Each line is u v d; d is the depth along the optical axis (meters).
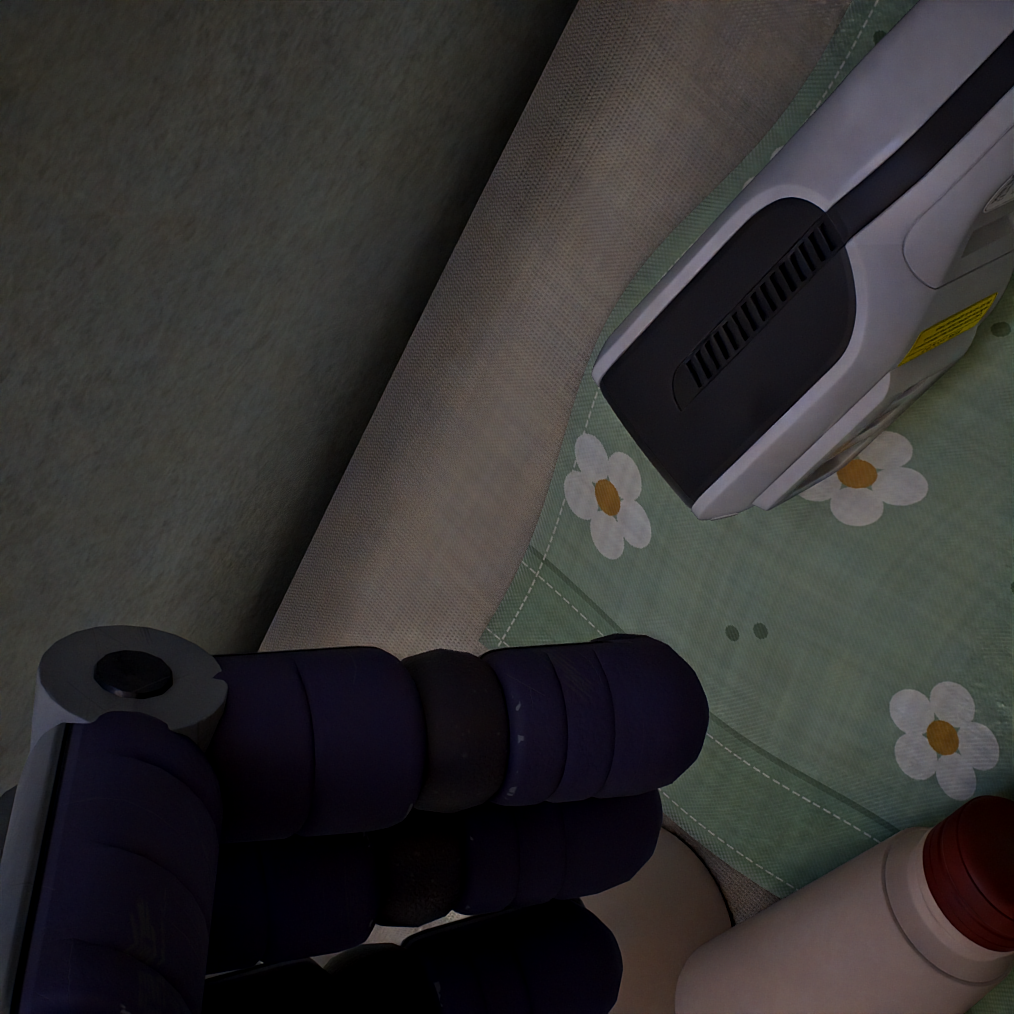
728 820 0.795
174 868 0.224
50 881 0.218
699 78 0.716
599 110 0.743
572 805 0.272
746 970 0.740
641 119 0.733
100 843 0.222
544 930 0.279
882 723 0.746
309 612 0.891
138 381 0.744
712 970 0.752
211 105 0.666
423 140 0.762
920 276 0.621
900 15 0.667
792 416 0.647
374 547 0.858
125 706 0.240
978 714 0.724
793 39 0.693
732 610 0.768
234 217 0.716
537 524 0.805
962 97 0.597
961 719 0.728
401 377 0.829
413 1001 0.273
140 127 0.649
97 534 0.794
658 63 0.723
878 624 0.736
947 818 0.710
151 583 0.847
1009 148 0.598
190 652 0.248
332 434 0.865
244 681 0.246
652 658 0.263
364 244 0.783
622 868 0.275
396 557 0.851
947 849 0.698
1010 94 0.589
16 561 0.768
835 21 0.683
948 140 0.603
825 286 0.628
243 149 0.693
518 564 0.818
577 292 0.768
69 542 0.784
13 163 0.620
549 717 0.256
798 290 0.634
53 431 0.729
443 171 0.786
